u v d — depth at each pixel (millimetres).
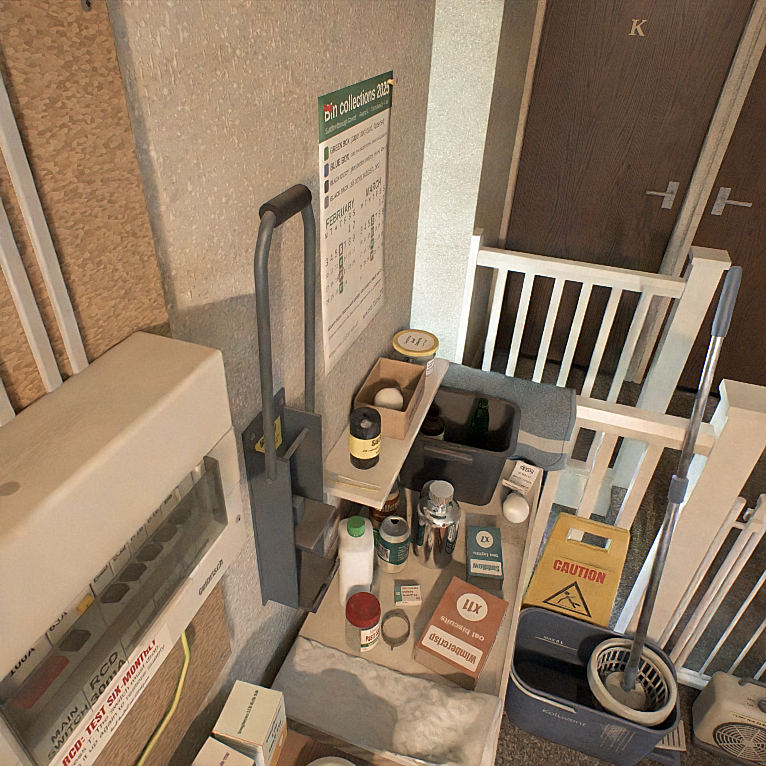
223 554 536
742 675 1847
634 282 2046
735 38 2321
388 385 1275
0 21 320
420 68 1106
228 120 565
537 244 3008
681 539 1479
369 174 964
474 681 1032
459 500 1378
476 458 1274
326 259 870
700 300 1993
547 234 2964
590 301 3074
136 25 432
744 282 2778
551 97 2637
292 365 841
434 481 1279
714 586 1569
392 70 957
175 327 557
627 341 2185
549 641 1762
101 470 352
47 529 322
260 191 650
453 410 1444
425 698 982
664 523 1402
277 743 811
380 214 1066
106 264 431
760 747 1563
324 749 843
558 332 3228
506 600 1170
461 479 1331
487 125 1934
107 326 446
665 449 2728
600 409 1389
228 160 579
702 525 1436
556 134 2709
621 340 3132
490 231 2617
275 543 839
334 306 942
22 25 332
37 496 323
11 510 314
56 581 337
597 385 3143
